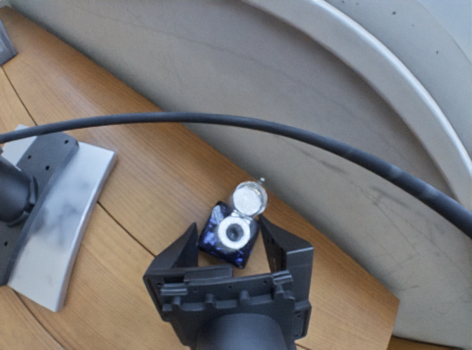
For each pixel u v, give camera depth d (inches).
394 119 4.16
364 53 2.78
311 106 5.69
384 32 3.59
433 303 8.61
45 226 5.16
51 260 4.83
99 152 7.05
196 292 3.54
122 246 6.58
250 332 3.02
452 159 2.82
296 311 4.63
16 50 7.59
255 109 7.22
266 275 3.58
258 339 2.88
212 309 3.43
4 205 3.53
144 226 7.18
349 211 8.30
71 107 7.87
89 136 7.71
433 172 4.21
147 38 6.81
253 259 8.08
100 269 5.92
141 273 6.44
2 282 3.37
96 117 2.96
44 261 4.69
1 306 3.39
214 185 8.88
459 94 3.13
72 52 9.34
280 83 5.68
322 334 7.47
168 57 7.27
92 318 5.04
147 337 5.49
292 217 9.54
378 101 4.13
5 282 3.53
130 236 6.86
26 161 5.27
